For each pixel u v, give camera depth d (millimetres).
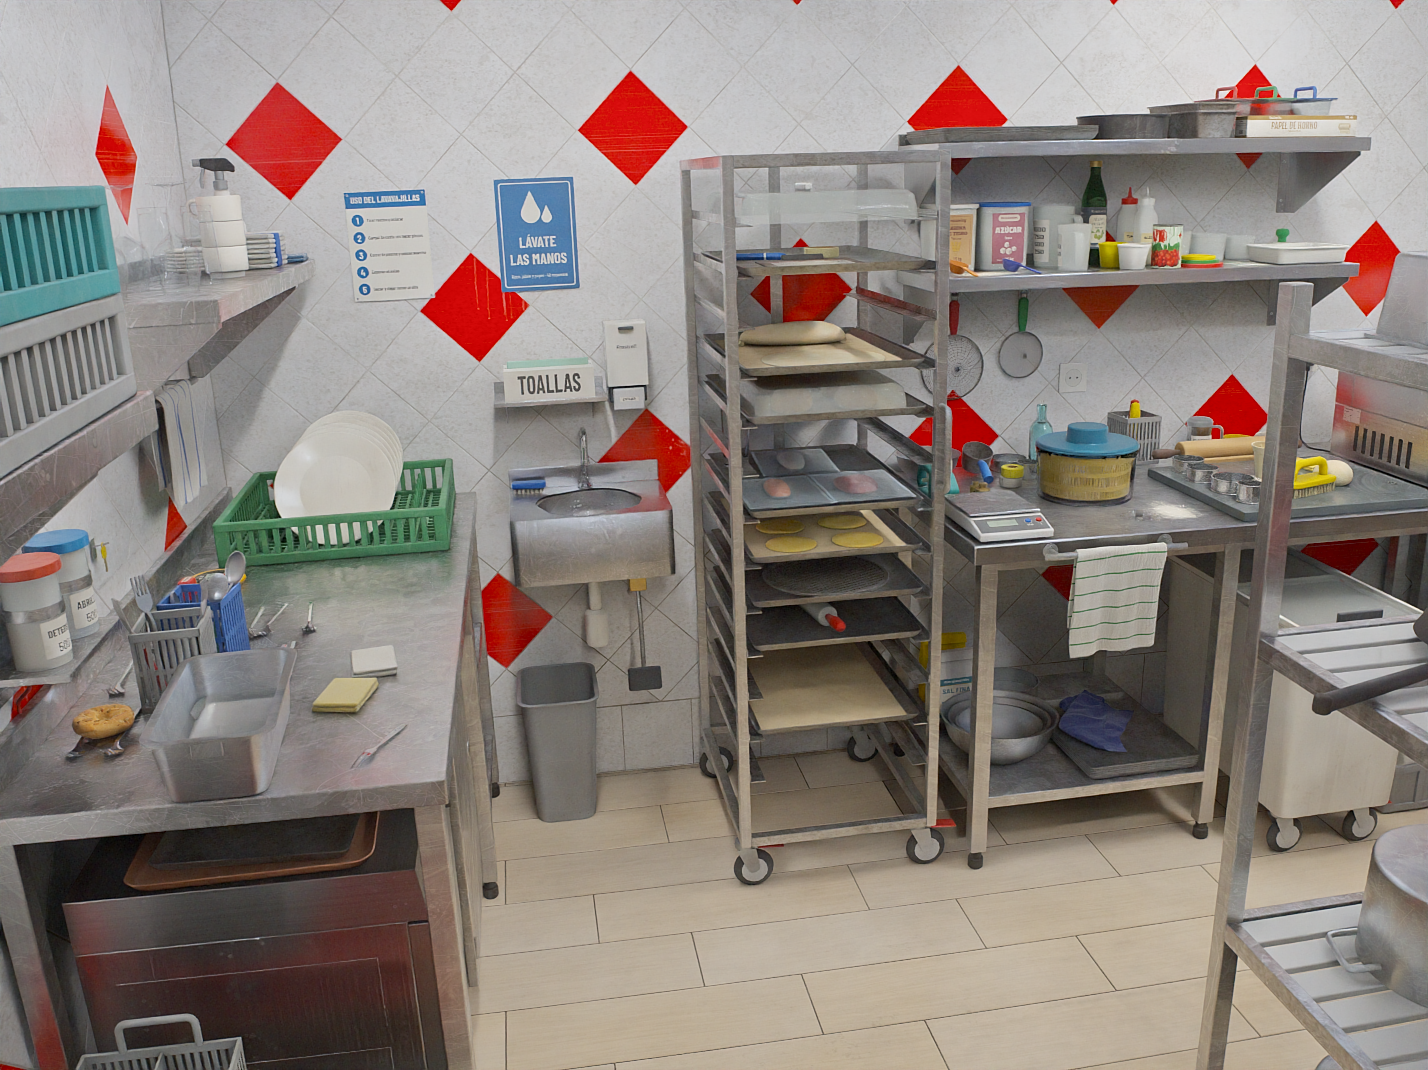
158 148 2708
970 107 3157
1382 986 1557
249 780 1614
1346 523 2826
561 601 3359
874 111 3121
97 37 2329
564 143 3023
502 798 3396
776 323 3010
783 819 3239
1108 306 3372
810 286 3223
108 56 2390
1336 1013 1509
